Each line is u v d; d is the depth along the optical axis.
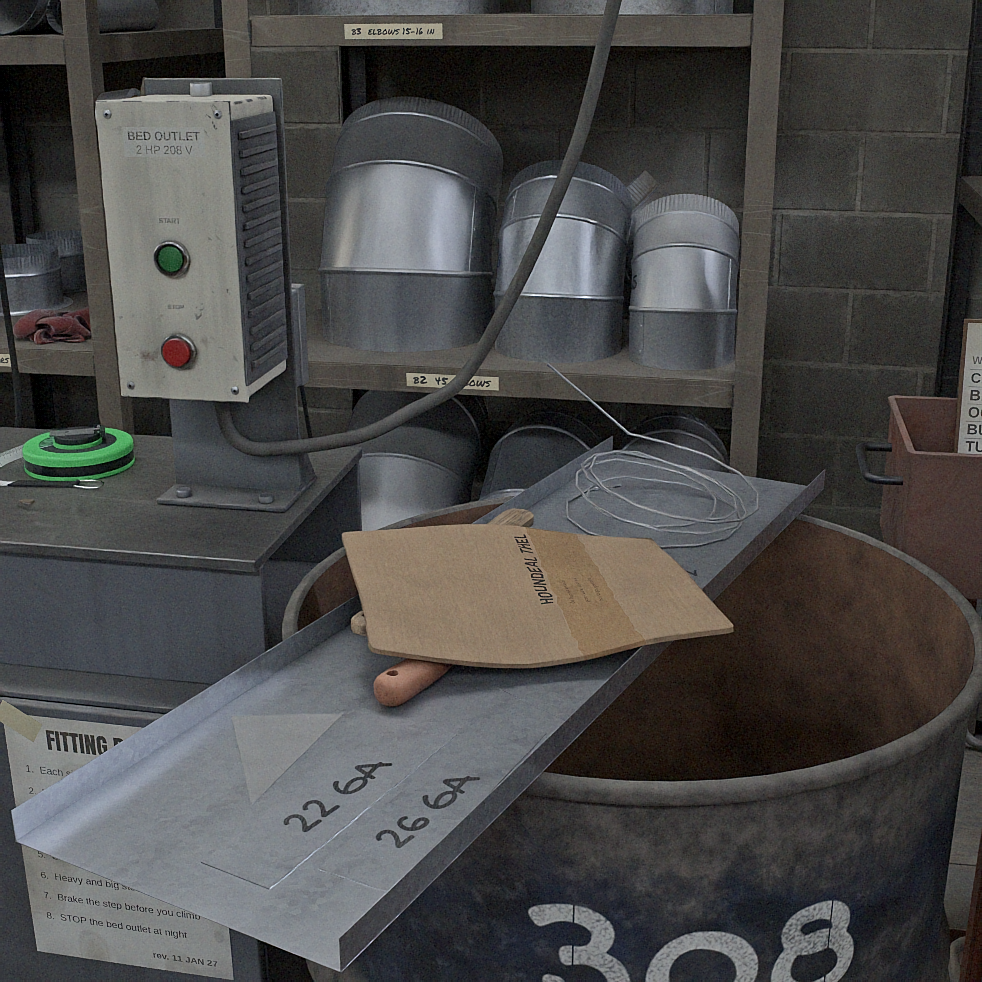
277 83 1.293
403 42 2.436
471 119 2.787
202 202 1.223
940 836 1.035
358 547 1.141
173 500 1.405
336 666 1.039
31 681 1.341
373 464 2.926
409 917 0.998
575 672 1.027
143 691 1.321
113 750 0.885
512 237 2.659
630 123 3.179
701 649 1.445
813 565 1.344
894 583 1.258
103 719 1.292
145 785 0.880
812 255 3.191
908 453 1.309
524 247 2.633
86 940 1.386
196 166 1.214
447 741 0.931
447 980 0.992
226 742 0.932
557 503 1.376
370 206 2.702
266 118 1.271
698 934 0.928
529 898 0.935
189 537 1.322
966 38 2.972
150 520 1.366
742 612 1.411
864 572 1.294
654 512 1.229
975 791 2.485
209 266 1.242
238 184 1.215
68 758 1.314
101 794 0.870
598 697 0.960
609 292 2.644
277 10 3.252
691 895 0.917
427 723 0.956
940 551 1.333
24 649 1.364
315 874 0.789
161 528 1.345
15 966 1.419
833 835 0.931
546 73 3.176
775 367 3.294
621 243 2.674
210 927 1.347
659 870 0.910
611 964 0.937
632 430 3.054
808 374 3.284
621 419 3.415
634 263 2.639
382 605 1.031
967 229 3.049
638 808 0.895
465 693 0.998
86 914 1.374
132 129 1.214
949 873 2.249
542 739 0.935
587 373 2.569
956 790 1.060
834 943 0.966
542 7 2.504
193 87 1.274
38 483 1.465
